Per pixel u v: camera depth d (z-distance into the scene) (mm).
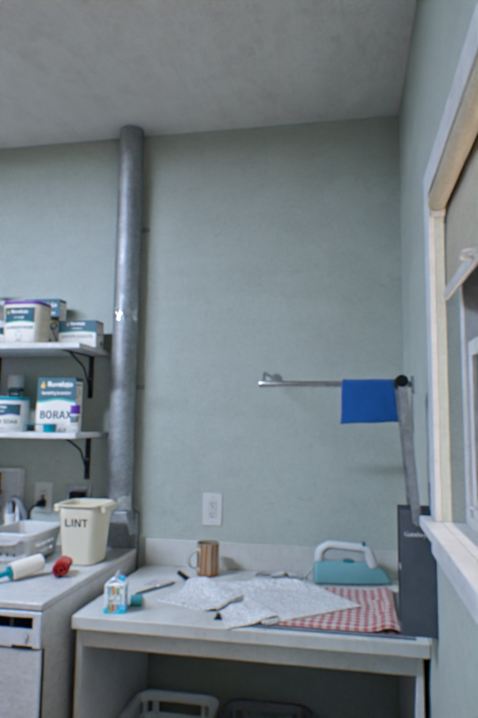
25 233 2577
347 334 2261
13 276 2565
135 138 2421
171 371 2379
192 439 2331
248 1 1700
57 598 1667
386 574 2036
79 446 2418
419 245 1674
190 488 2310
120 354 2315
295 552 2186
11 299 2554
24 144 2607
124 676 2013
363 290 2269
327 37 1855
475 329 1296
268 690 2169
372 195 2304
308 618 1653
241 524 2256
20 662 1583
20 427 2238
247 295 2355
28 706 1565
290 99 2216
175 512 2311
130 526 2249
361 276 2276
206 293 2388
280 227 2360
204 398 2340
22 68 2040
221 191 2426
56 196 2569
